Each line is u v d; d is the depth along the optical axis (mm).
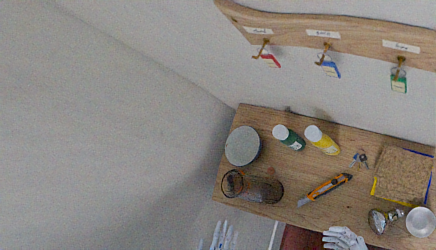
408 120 639
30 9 548
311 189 786
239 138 790
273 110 810
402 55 352
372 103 591
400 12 289
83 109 568
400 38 316
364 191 785
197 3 352
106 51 580
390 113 623
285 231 1629
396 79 351
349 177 775
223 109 859
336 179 766
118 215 630
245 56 466
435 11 274
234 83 637
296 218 779
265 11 316
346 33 327
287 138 696
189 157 741
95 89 573
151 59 616
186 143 715
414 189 739
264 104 794
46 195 573
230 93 731
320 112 750
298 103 716
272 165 794
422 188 732
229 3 312
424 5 267
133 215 646
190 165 754
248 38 363
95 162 586
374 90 523
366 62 425
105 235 631
